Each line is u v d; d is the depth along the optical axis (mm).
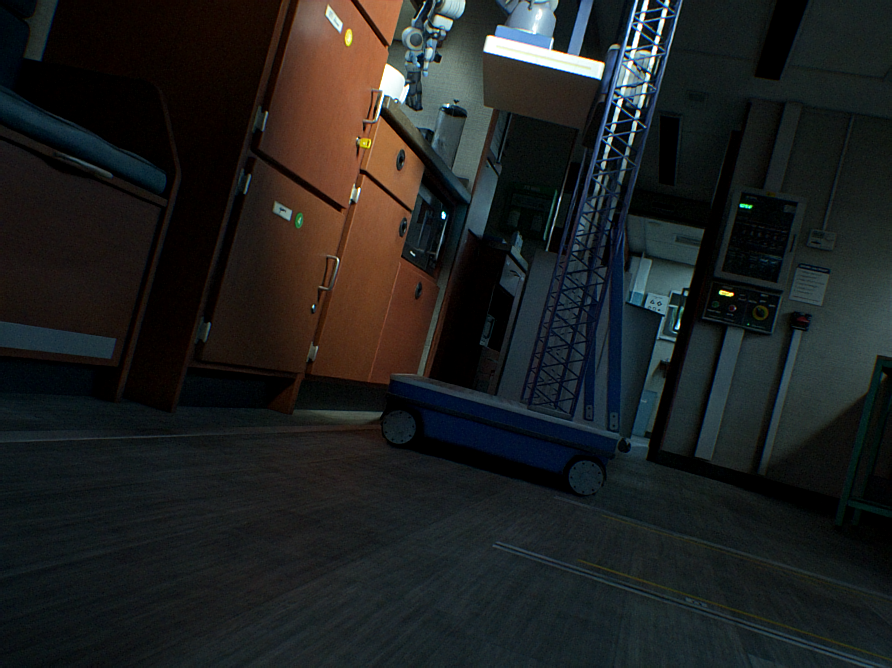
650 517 2037
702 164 6046
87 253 1432
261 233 1775
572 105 2415
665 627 984
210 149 1679
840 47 3842
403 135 2416
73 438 1156
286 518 1025
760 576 1566
